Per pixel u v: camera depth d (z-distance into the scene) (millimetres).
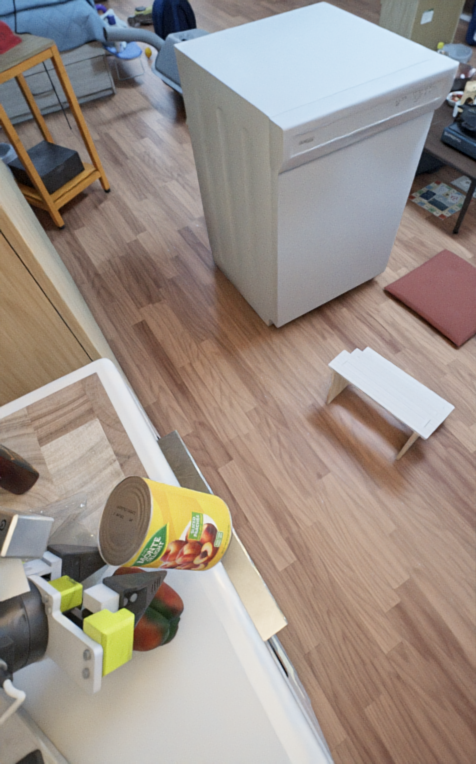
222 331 1773
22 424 579
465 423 1501
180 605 412
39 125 2187
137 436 564
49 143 2179
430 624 1171
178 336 1767
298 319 1794
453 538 1292
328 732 1054
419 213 2151
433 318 1717
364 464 1432
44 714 406
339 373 1355
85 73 2810
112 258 2049
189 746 389
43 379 722
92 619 247
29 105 2104
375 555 1274
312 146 1069
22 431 573
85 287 1946
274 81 1109
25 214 920
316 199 1260
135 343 1755
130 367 1689
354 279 1742
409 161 1372
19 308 596
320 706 1082
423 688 1095
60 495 522
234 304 1855
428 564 1255
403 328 1747
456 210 2150
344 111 1039
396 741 1040
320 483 1401
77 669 241
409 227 2094
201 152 1482
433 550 1276
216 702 406
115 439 561
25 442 564
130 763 384
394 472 1413
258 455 1464
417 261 1961
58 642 255
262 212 1296
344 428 1508
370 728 1055
